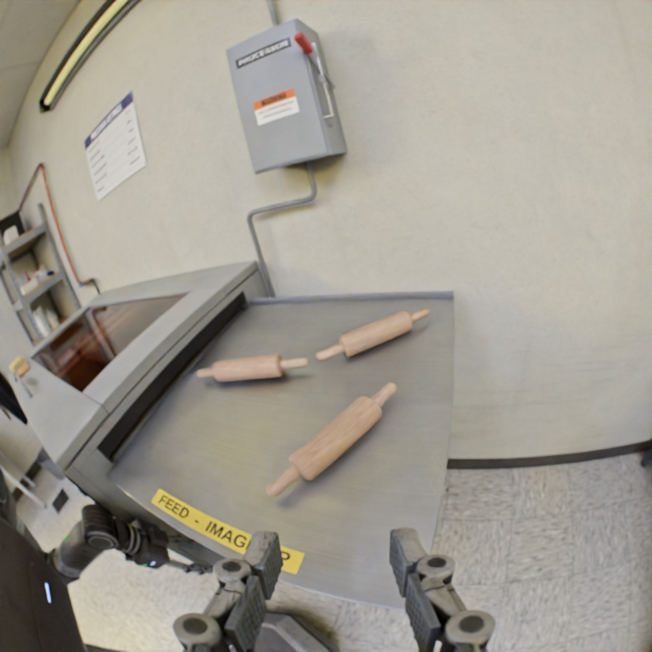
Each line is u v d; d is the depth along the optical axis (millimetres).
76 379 616
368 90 531
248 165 723
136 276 1134
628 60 211
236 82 474
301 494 335
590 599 410
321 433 370
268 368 527
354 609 727
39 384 527
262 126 531
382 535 268
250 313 807
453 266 725
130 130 716
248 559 94
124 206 929
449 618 55
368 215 720
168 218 901
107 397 417
